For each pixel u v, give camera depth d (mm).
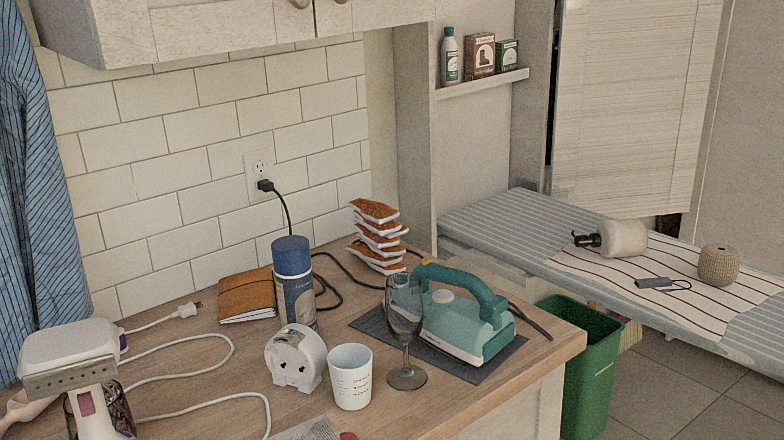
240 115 1358
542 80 1774
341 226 1619
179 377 1142
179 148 1296
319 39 1425
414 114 1573
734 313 1266
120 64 873
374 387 1097
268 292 1342
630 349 2695
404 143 1635
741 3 2134
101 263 1265
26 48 996
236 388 1110
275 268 1132
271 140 1422
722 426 2276
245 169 1398
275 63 1374
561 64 1726
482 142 1854
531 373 1134
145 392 1111
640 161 1882
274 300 1318
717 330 1216
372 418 1029
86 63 919
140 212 1284
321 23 1047
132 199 1266
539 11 1719
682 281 1383
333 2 1050
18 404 1039
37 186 1060
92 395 830
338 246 1588
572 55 1721
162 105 1250
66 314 1152
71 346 768
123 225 1270
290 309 1151
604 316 2173
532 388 1236
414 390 1086
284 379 1104
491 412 1170
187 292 1401
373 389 1092
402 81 1572
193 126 1301
